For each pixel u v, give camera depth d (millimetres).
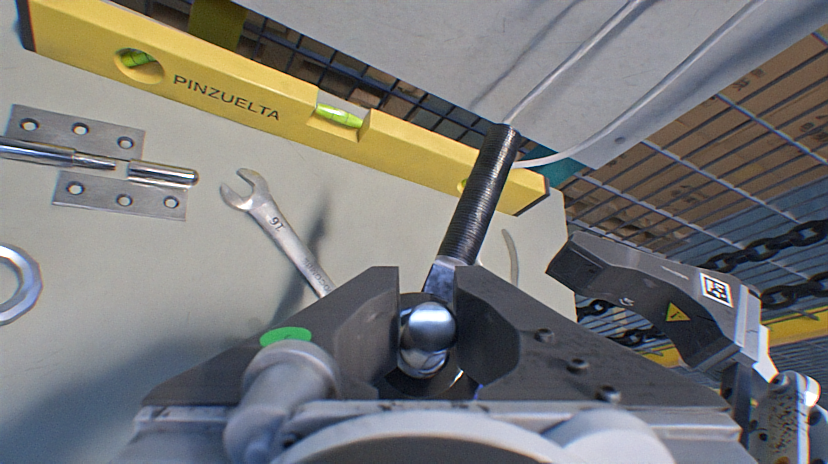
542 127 500
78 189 332
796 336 1178
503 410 64
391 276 151
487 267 484
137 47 346
